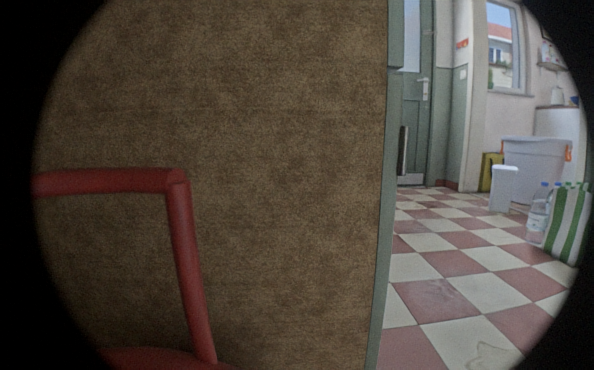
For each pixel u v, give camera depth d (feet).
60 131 0.622
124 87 0.620
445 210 5.245
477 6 5.777
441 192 6.980
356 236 0.770
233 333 0.808
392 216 0.810
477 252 3.256
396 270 2.877
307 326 0.826
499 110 7.446
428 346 1.733
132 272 0.731
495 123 7.524
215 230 0.726
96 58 0.593
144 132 0.651
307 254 0.768
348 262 0.787
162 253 0.727
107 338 0.778
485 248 3.365
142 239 0.712
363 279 0.805
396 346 1.756
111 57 0.598
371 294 0.820
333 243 0.768
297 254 0.765
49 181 0.358
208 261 0.745
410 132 7.422
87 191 0.397
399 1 0.671
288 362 0.856
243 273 0.763
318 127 0.691
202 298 0.447
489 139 7.618
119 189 0.405
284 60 0.646
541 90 7.434
